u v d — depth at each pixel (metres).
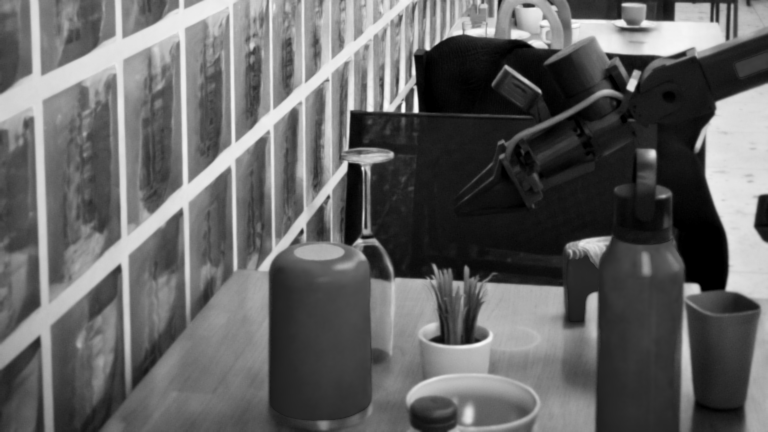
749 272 4.109
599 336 1.239
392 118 2.240
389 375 1.472
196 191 1.687
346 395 1.345
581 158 1.501
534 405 1.243
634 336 1.210
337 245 1.390
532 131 1.502
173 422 1.362
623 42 3.498
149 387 1.444
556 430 1.343
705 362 1.377
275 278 1.346
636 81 1.484
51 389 1.271
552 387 1.441
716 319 1.359
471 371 1.380
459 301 1.378
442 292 1.411
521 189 1.463
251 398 1.416
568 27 3.108
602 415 1.240
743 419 1.365
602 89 1.488
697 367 1.389
